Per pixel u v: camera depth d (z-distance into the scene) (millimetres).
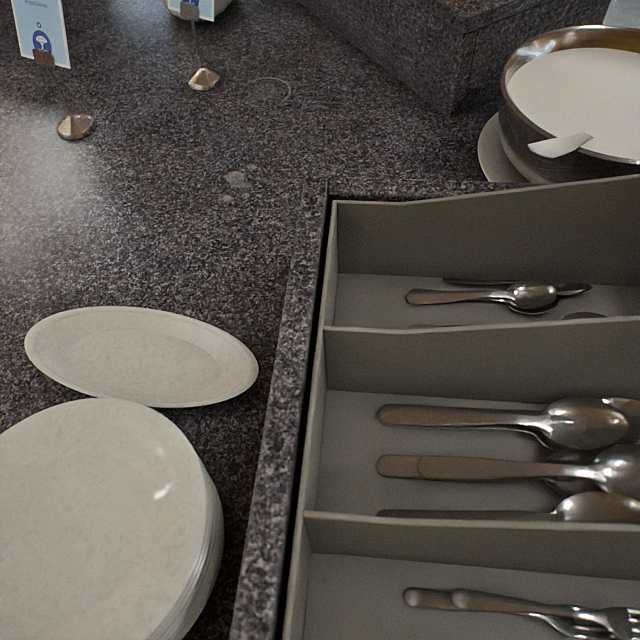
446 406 451
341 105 713
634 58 605
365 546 359
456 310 507
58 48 613
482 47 629
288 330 384
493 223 465
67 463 373
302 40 811
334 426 444
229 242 578
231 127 694
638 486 382
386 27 712
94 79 771
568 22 680
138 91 749
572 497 384
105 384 477
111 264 567
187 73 771
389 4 686
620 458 391
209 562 356
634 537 287
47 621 318
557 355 387
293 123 694
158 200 620
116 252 576
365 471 422
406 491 412
